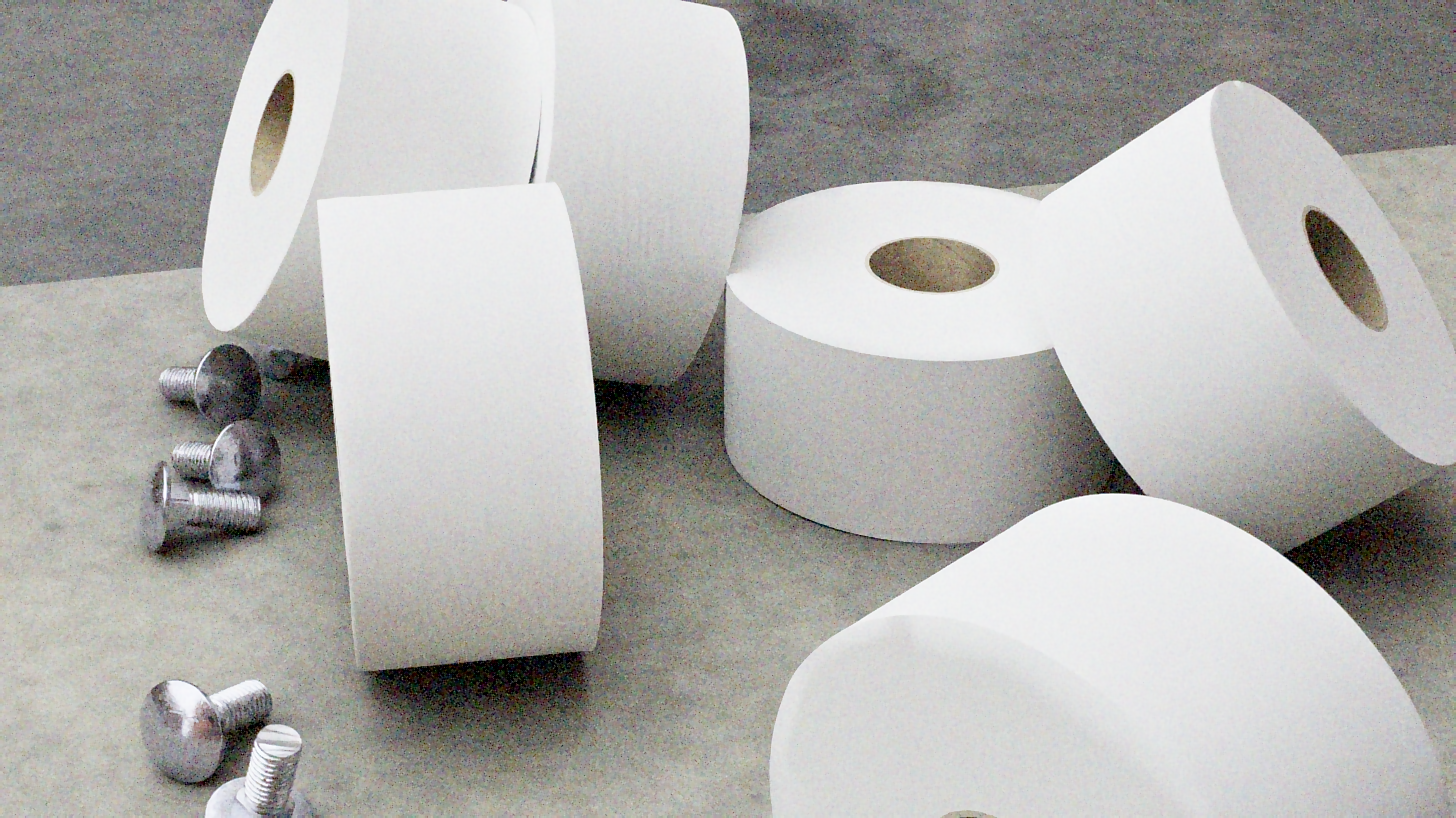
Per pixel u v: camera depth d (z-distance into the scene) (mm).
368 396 604
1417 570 742
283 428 816
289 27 797
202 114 1074
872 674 498
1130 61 1148
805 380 739
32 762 648
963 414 729
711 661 694
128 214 975
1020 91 1110
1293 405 665
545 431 610
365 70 729
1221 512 695
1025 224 809
